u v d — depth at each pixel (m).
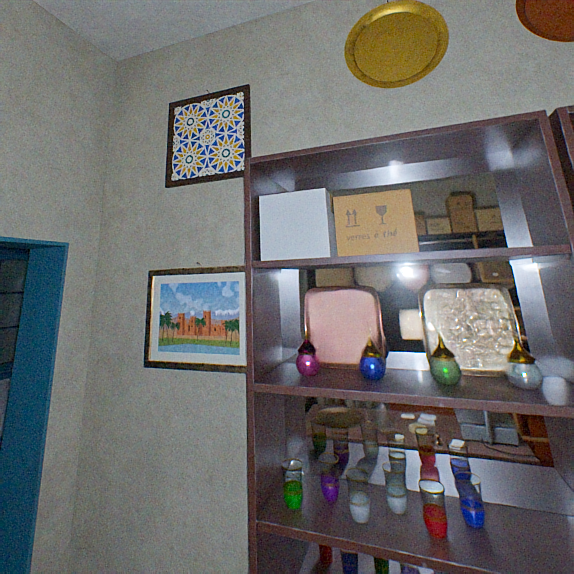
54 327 1.307
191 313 1.292
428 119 1.161
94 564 1.209
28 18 1.355
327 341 1.077
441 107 1.155
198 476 1.154
